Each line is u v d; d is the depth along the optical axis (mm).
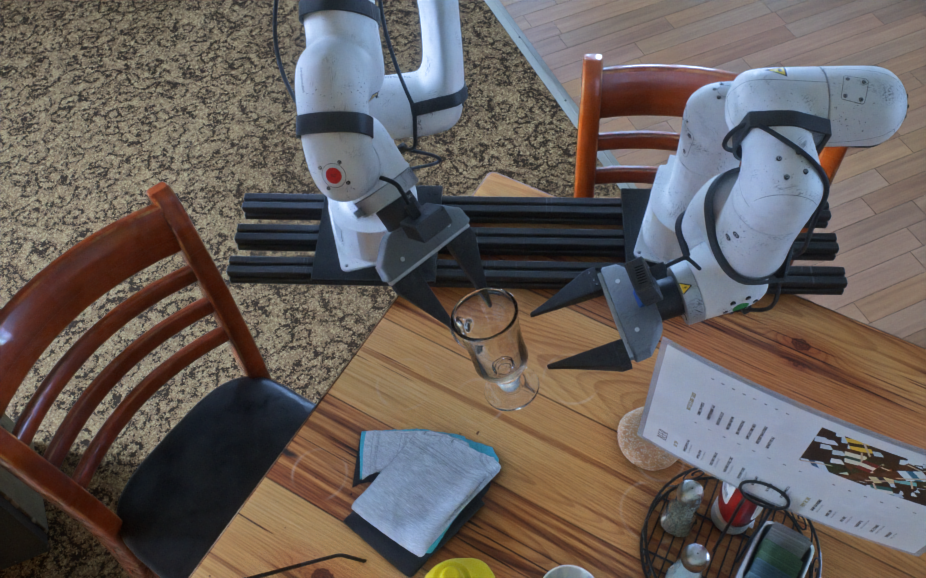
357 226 1253
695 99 1097
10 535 1785
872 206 2335
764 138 866
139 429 2045
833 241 1314
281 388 1564
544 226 1382
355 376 1244
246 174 2479
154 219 1325
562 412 1201
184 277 1401
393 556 1084
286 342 2164
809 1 2808
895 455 741
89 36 2839
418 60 2718
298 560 1100
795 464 835
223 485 1455
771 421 792
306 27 981
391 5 2871
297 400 1547
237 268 1320
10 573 1867
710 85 1099
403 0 2883
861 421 1177
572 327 1276
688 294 1057
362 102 954
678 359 798
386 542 1096
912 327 2124
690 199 1197
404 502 1111
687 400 848
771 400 763
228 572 1095
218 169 2494
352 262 1305
